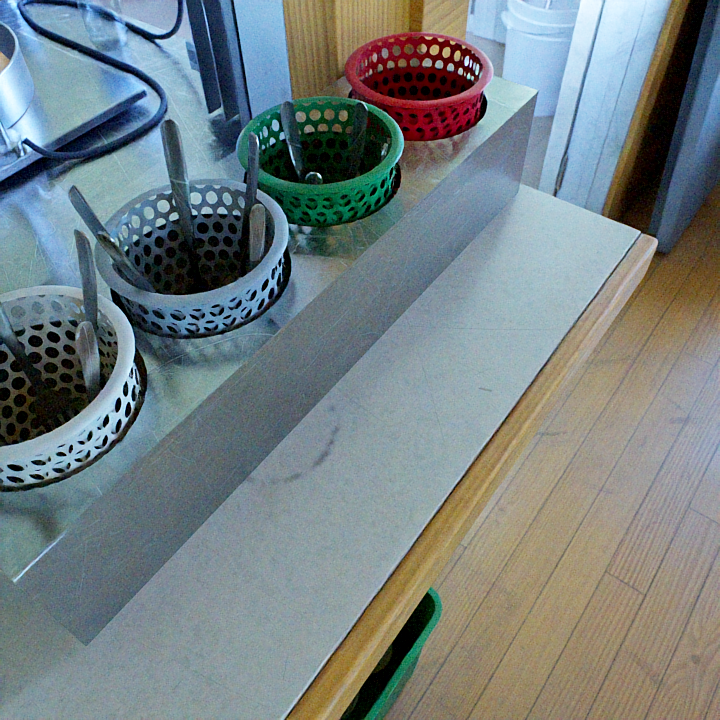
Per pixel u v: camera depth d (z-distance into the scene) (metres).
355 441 0.477
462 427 0.483
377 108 0.501
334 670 0.382
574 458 1.514
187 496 0.407
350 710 1.114
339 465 0.465
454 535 0.436
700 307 1.795
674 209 1.784
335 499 0.449
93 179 0.676
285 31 0.614
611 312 0.560
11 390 0.419
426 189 0.487
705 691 1.209
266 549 0.428
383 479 0.458
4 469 0.331
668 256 1.921
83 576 0.357
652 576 1.342
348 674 0.380
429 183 0.491
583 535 1.399
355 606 0.404
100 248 0.409
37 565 0.322
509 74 2.338
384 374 0.514
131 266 0.368
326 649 0.389
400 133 0.480
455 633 1.281
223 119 0.740
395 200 0.480
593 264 0.585
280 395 0.444
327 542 0.430
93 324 0.379
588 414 1.588
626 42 1.488
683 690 1.211
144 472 0.359
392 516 0.441
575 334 0.535
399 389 0.505
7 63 0.711
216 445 0.407
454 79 0.609
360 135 0.510
